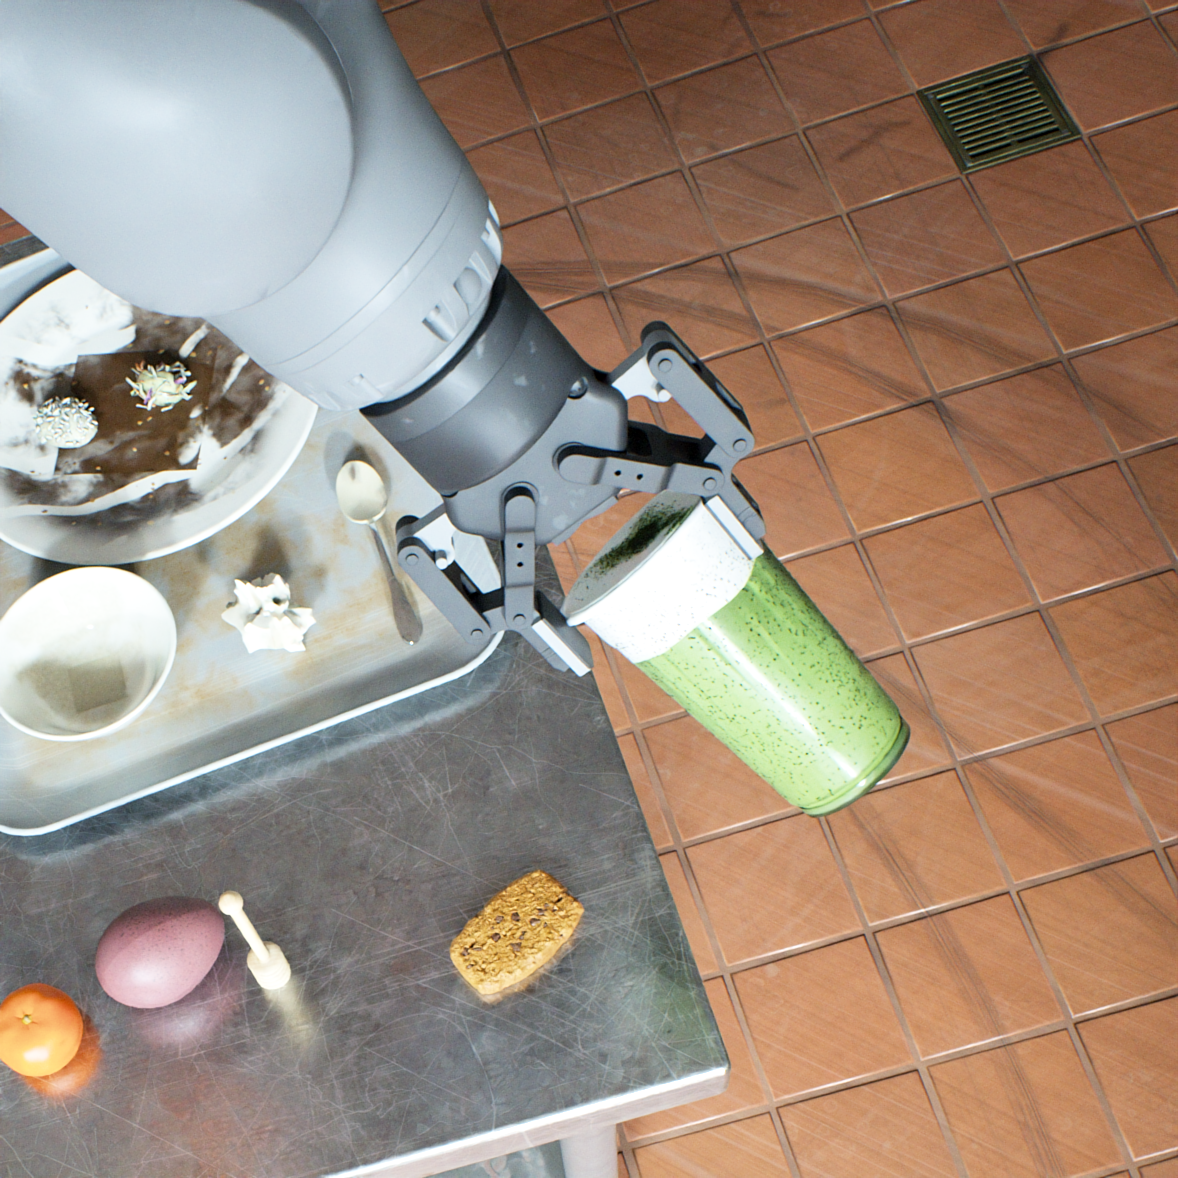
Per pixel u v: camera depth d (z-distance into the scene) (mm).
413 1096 917
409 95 547
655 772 1933
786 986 1810
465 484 635
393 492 1055
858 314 2087
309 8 492
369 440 1073
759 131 2222
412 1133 910
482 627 707
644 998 907
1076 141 2106
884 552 1963
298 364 591
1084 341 2003
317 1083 932
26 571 1097
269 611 1005
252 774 1009
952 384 2023
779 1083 1775
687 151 2237
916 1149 1719
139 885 1000
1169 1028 1703
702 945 1847
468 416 609
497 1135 902
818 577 1971
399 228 552
